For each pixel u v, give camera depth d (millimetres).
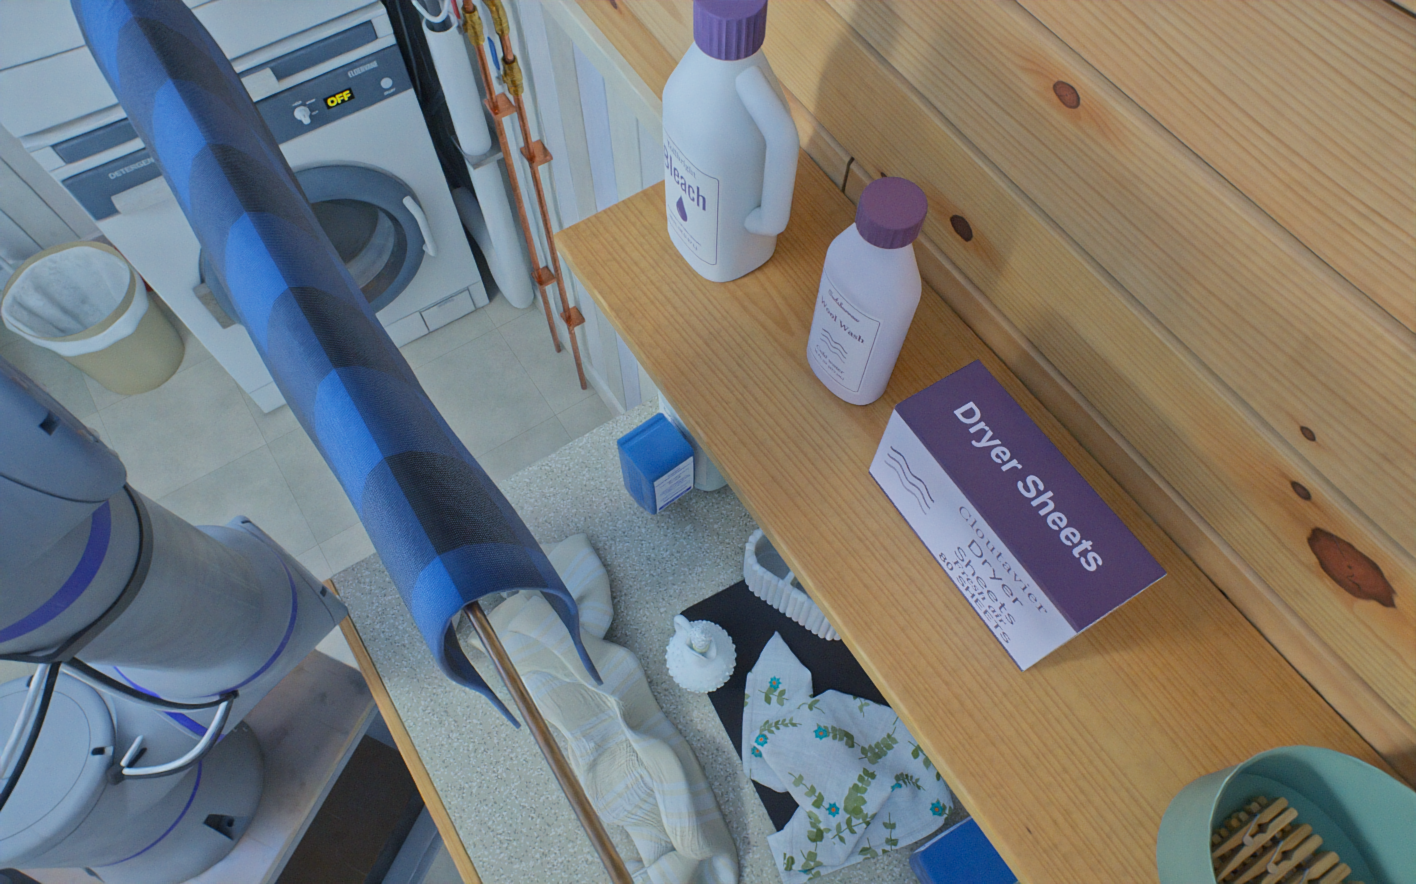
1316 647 618
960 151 670
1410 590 533
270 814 1089
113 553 521
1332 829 596
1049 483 583
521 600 1069
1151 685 636
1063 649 647
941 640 649
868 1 675
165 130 337
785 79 824
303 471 2213
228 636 788
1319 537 567
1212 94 479
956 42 618
